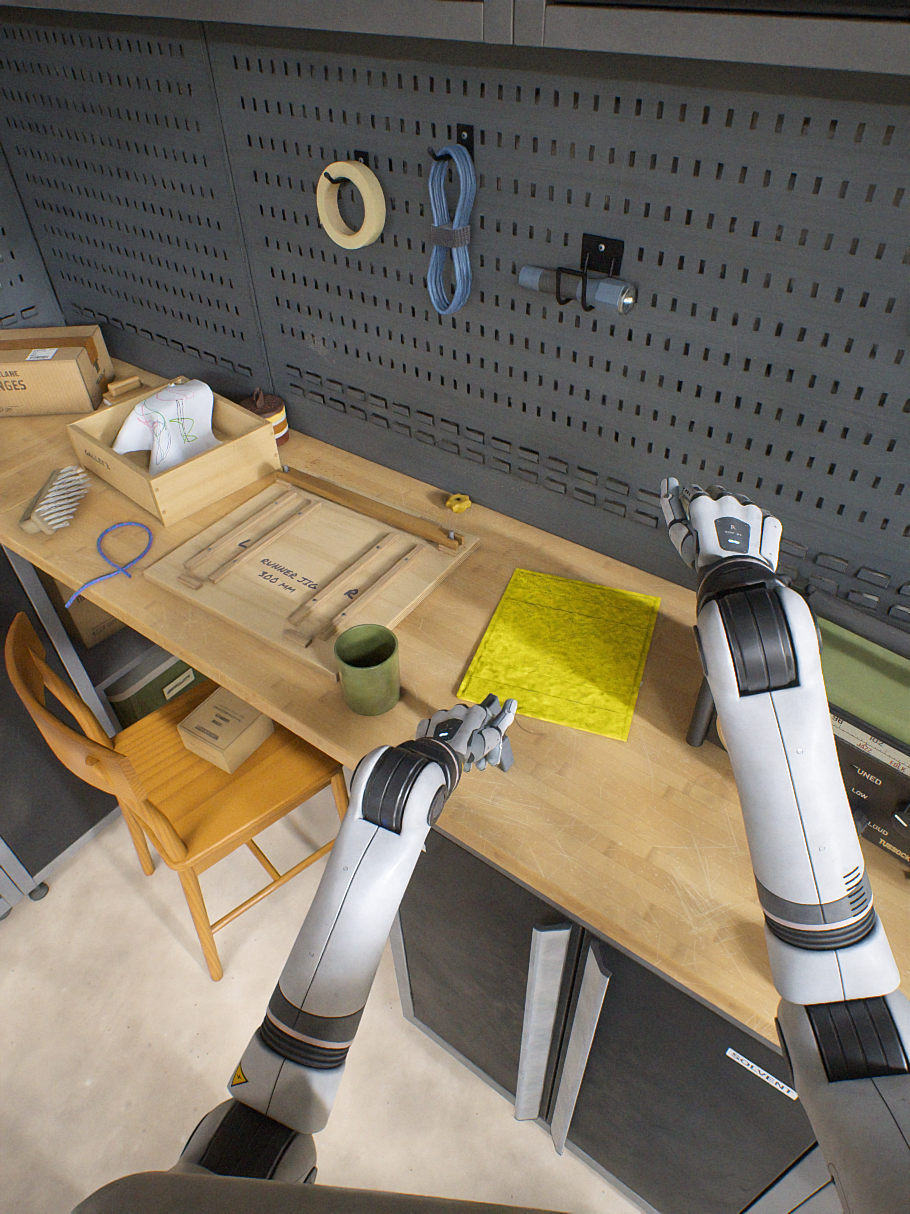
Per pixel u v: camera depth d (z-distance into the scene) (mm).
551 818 905
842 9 559
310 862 1719
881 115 733
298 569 1220
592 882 845
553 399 1144
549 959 949
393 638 998
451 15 726
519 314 1097
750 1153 959
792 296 869
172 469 1299
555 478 1227
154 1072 1576
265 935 1779
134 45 1248
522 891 931
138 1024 1644
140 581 1235
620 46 656
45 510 1293
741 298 903
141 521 1354
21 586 1495
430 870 1067
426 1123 1500
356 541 1270
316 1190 156
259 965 1729
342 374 1390
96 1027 1641
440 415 1301
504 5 693
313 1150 607
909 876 842
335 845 657
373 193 1083
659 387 1030
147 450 1494
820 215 809
